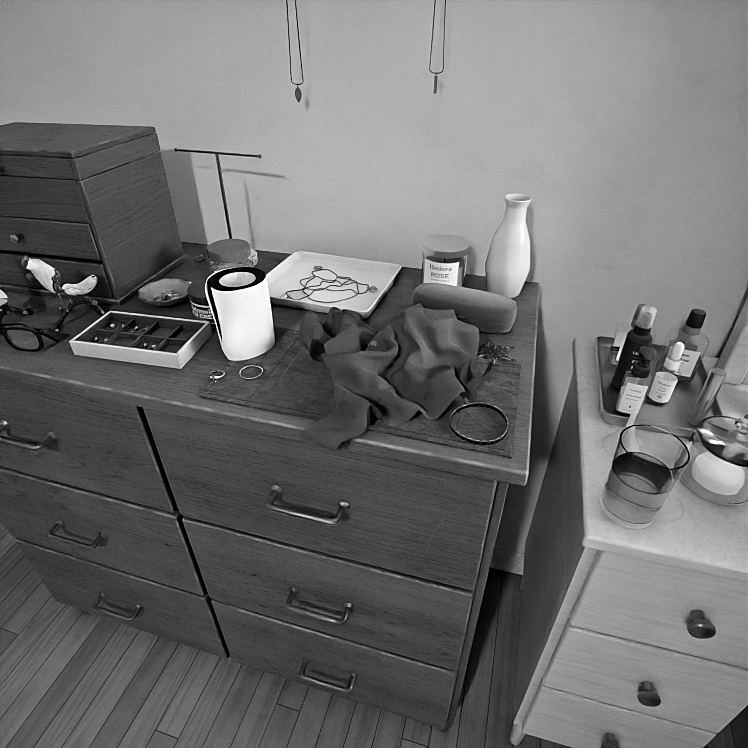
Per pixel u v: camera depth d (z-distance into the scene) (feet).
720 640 2.084
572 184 2.640
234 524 2.510
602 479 2.126
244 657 3.437
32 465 2.770
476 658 3.919
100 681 3.772
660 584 1.996
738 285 2.681
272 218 3.249
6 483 2.990
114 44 2.898
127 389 2.104
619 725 2.695
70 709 3.611
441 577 2.270
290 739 3.471
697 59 2.205
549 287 2.988
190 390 2.098
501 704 3.649
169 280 2.836
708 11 2.103
